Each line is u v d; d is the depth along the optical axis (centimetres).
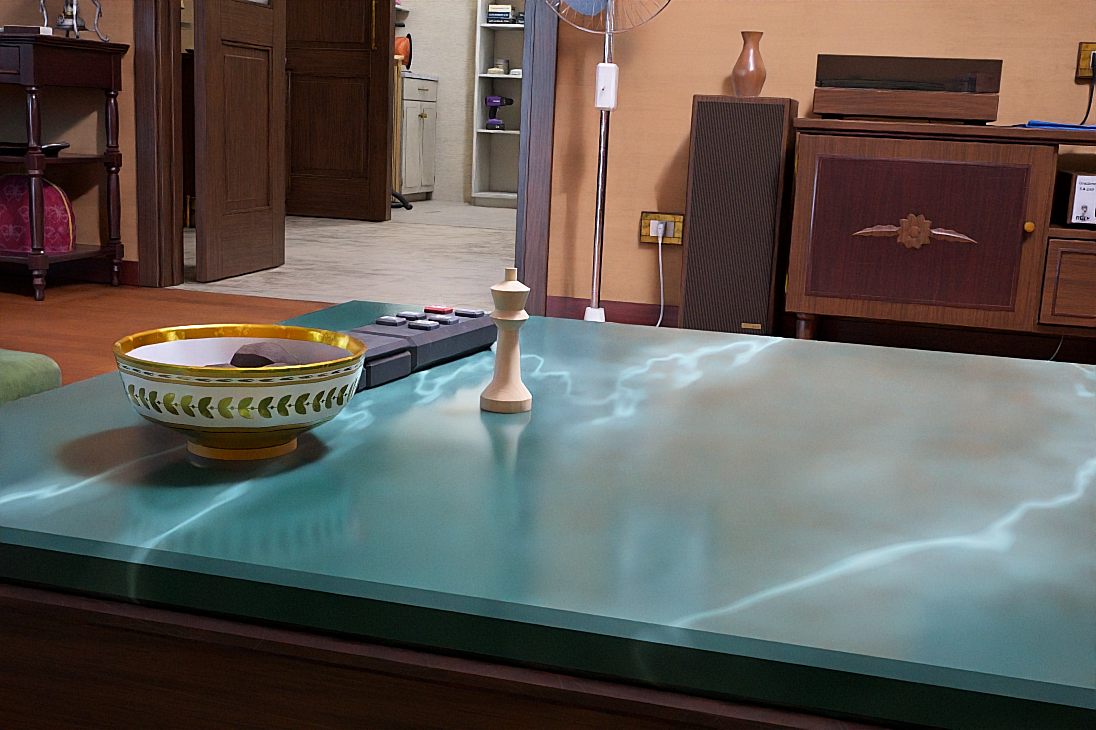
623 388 68.8
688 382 71.2
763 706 36.1
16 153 374.1
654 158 356.2
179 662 44.4
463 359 74.9
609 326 89.6
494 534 43.7
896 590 40.1
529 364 74.3
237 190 434.5
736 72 327.0
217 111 415.1
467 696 41.6
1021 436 61.9
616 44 353.4
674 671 36.2
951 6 328.4
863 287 301.7
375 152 679.6
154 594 40.6
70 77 371.2
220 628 40.2
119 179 403.6
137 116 396.3
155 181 398.6
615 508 47.3
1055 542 45.7
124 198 404.3
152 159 397.5
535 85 360.3
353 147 683.1
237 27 423.3
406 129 819.6
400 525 44.2
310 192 694.0
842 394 69.9
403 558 41.0
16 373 98.1
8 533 42.0
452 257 531.3
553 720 40.9
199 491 47.0
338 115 682.2
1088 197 289.6
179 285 411.9
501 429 58.5
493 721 41.5
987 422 64.6
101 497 45.8
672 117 352.8
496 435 57.4
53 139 407.5
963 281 295.3
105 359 289.8
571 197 364.6
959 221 293.2
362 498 47.1
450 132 871.6
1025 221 289.5
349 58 674.3
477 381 68.9
